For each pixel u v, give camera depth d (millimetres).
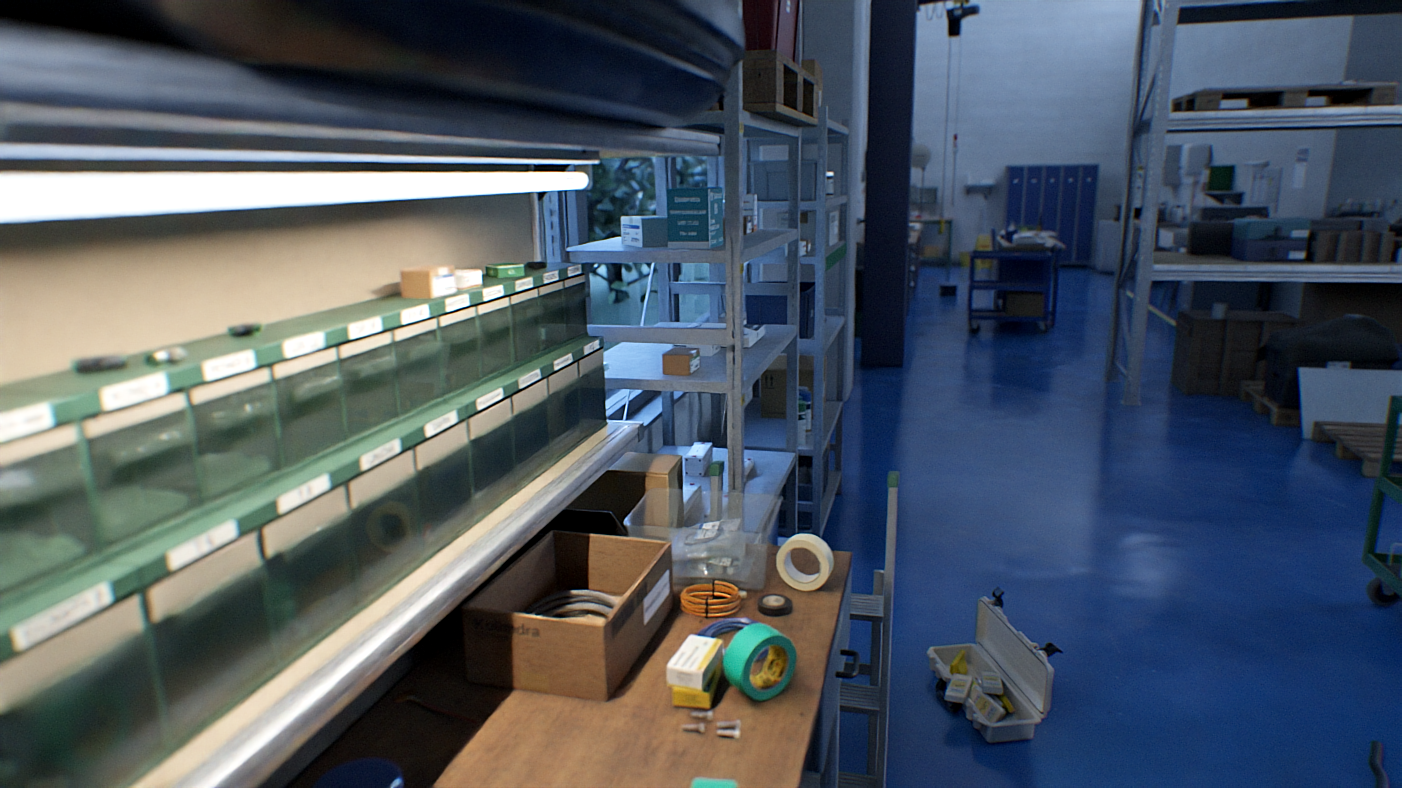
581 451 1918
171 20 542
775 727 1437
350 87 715
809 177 3906
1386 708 3016
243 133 792
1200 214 9587
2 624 757
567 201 2859
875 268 8240
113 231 1011
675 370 2421
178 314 1103
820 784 2212
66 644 800
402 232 1556
